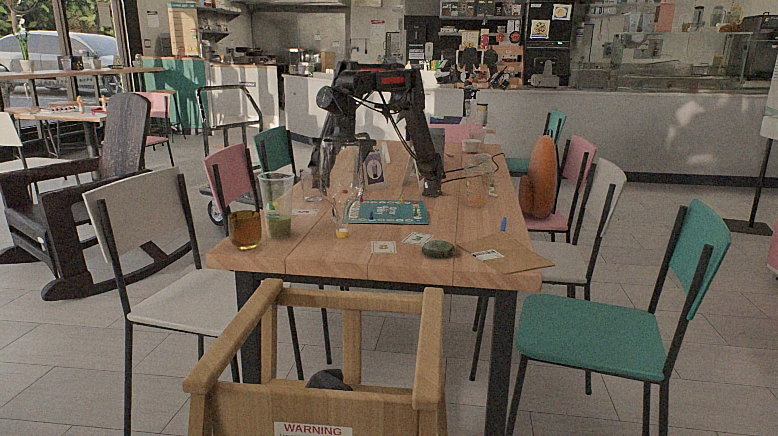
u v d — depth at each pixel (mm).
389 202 1765
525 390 2045
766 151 3845
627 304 2760
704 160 5229
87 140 4016
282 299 1135
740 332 2509
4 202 2958
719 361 2270
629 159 5318
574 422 1877
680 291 2924
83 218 2821
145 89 7603
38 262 3159
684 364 2242
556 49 7117
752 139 5120
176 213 1857
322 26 11017
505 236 1423
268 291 1089
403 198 1754
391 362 2209
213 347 885
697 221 1514
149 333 2403
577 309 1690
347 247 1371
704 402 2003
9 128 3208
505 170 2287
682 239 1575
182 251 3072
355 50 11067
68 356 2222
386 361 2215
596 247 1883
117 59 6809
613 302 2778
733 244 3660
